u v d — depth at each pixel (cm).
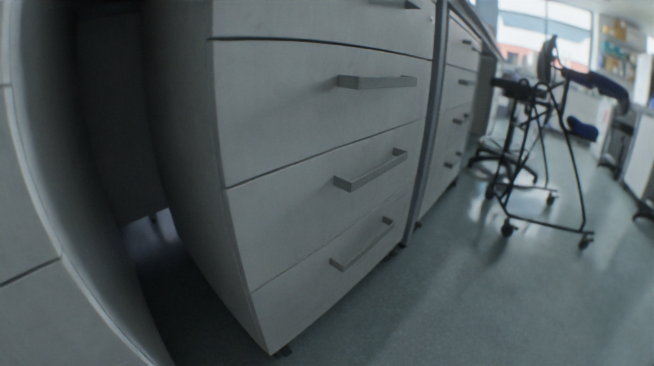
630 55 182.3
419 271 78.1
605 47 221.6
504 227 92.2
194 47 22.0
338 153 38.8
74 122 30.6
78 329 13.6
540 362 39.2
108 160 61.6
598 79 54.2
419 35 47.9
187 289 65.5
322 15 27.4
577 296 54.9
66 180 20.3
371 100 41.2
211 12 18.0
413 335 56.1
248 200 28.4
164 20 28.8
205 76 21.6
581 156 219.8
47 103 15.9
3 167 7.2
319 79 30.9
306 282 43.8
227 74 21.6
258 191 29.2
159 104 41.2
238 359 48.1
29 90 10.5
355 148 42.0
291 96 28.4
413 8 39.3
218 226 31.9
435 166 84.9
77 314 13.7
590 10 226.6
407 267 80.0
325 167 37.5
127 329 21.9
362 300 67.9
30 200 9.7
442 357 48.9
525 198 122.6
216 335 53.3
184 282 67.8
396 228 72.1
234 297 41.6
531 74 376.4
